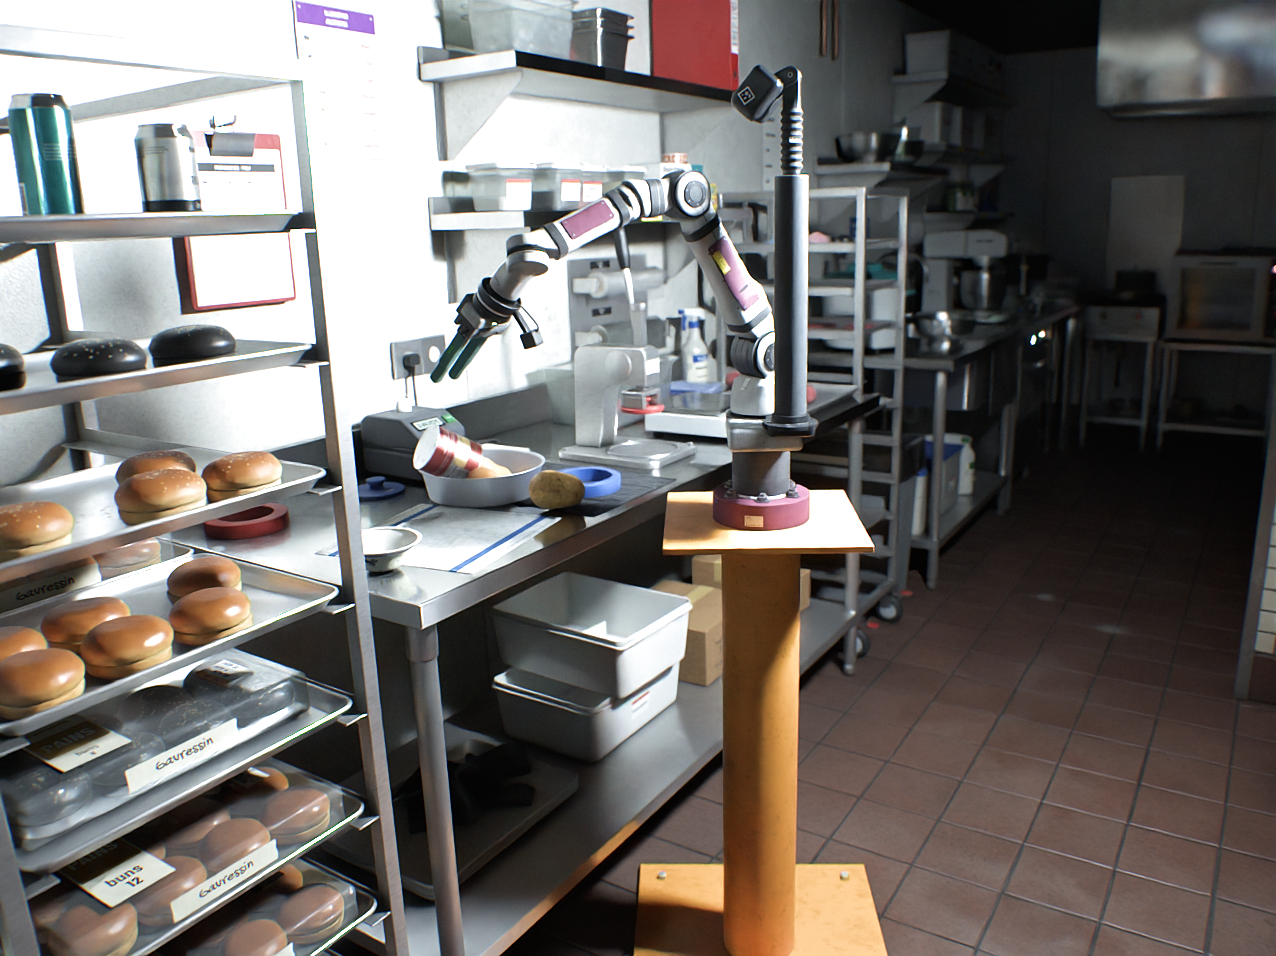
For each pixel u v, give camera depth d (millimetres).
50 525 1019
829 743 2745
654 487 1990
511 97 2475
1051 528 4530
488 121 2416
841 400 2864
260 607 1334
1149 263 6163
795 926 2013
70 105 1454
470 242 2311
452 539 1699
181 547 1525
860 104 4391
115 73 1638
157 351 1159
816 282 3400
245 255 1863
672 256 3146
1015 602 3688
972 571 4022
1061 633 3404
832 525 1690
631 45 2880
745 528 1678
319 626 2152
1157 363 6221
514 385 2614
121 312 1700
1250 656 2857
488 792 2115
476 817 2030
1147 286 5983
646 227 3055
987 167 5828
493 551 1631
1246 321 5880
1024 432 5031
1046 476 5414
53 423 1623
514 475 1882
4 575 962
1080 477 5377
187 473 1171
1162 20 5193
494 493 1875
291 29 1917
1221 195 5867
